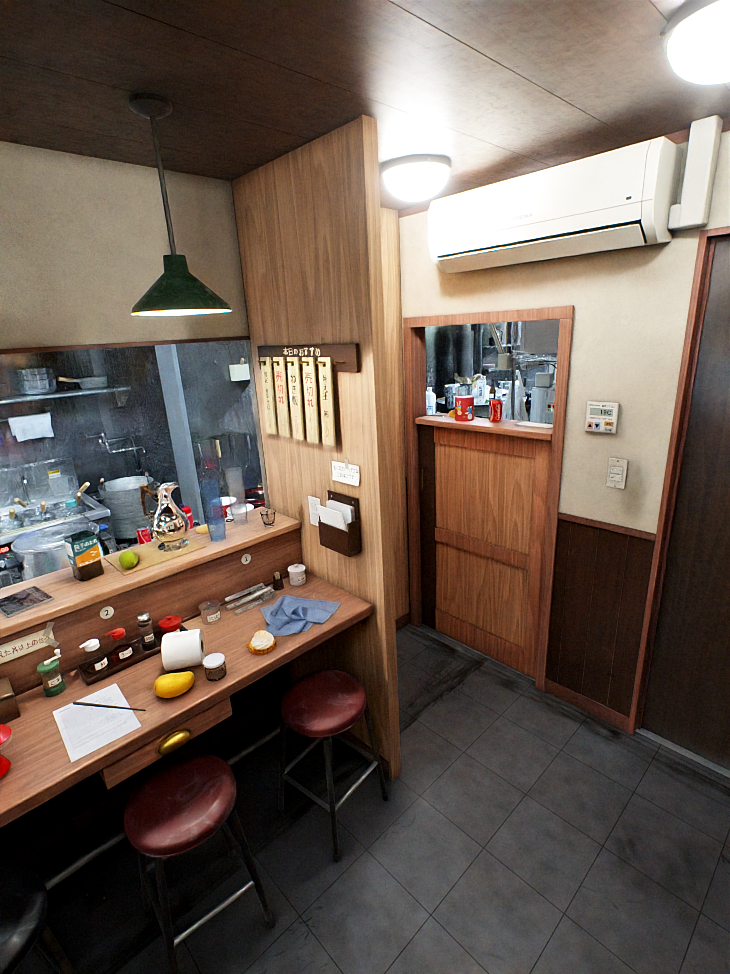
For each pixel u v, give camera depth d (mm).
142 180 1629
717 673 1960
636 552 2007
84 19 878
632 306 1794
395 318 2551
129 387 3533
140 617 1595
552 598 2348
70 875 1760
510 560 2508
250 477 3914
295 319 1762
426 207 2301
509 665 2688
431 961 1468
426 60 1073
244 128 1373
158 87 1126
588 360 1953
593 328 1910
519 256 1887
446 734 2280
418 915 1584
